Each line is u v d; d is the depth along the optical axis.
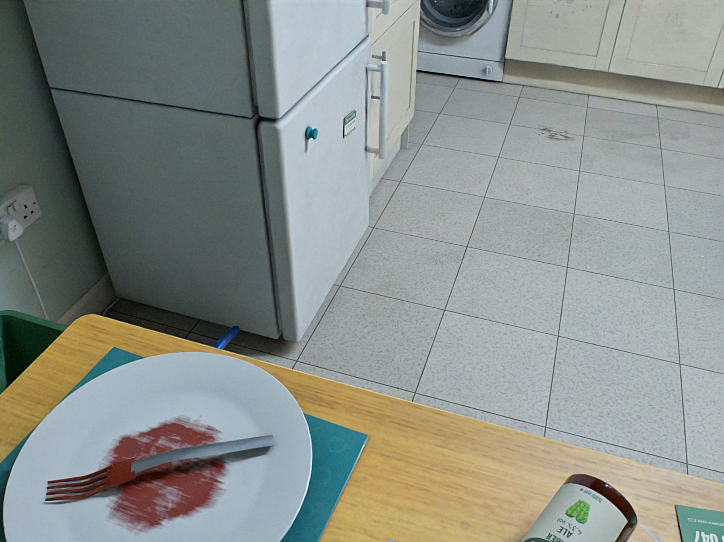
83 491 0.510
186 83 1.246
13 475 0.507
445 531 0.502
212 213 1.444
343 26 1.447
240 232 1.451
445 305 1.816
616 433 1.460
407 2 2.043
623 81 2.956
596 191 2.328
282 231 1.404
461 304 1.820
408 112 2.388
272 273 1.519
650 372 1.613
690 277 1.926
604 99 3.013
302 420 0.557
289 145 1.296
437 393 1.556
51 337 1.353
